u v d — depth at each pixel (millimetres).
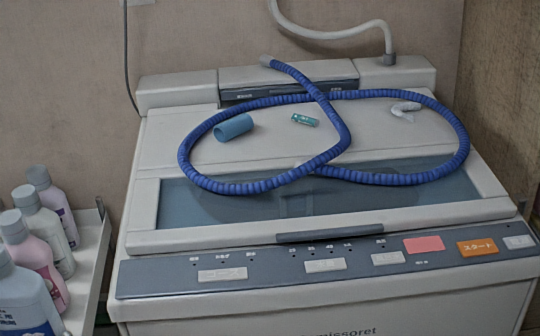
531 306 1117
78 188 1337
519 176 984
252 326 745
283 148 925
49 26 1100
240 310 709
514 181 1006
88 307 1055
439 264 703
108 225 1303
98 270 1166
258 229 755
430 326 779
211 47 1159
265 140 950
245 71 1110
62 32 1110
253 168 882
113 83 1188
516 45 935
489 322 789
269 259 733
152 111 1065
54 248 1133
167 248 747
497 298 758
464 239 740
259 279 702
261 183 811
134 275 719
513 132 990
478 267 706
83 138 1259
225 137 935
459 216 757
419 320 769
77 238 1268
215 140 959
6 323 952
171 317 708
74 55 1142
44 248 1037
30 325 955
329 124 984
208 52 1165
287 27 1069
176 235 753
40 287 946
